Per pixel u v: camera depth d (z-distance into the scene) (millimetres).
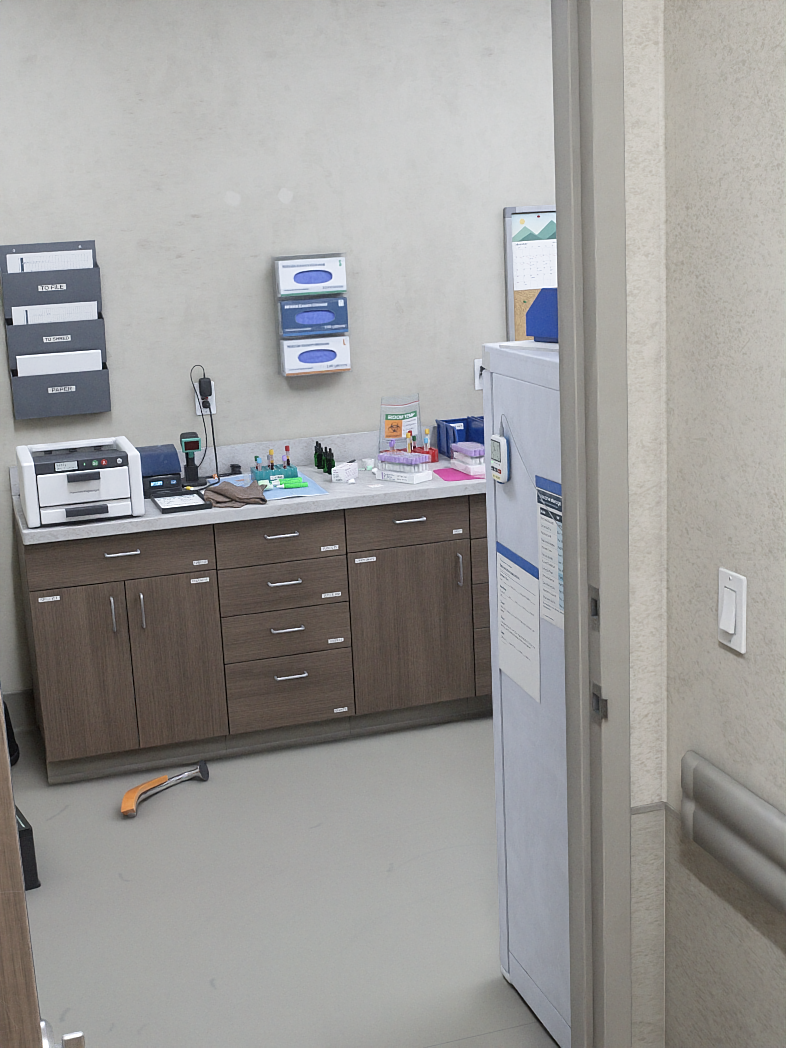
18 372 4741
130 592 4481
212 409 5050
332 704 4769
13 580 4961
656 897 2390
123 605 4482
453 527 4773
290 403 5138
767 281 1895
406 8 4977
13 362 4761
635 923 2388
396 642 4794
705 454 2105
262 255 4999
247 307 5020
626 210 2124
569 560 2290
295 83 4913
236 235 4957
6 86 4629
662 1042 2457
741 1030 2186
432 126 5091
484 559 4832
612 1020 2402
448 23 5034
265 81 4881
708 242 2028
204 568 4539
